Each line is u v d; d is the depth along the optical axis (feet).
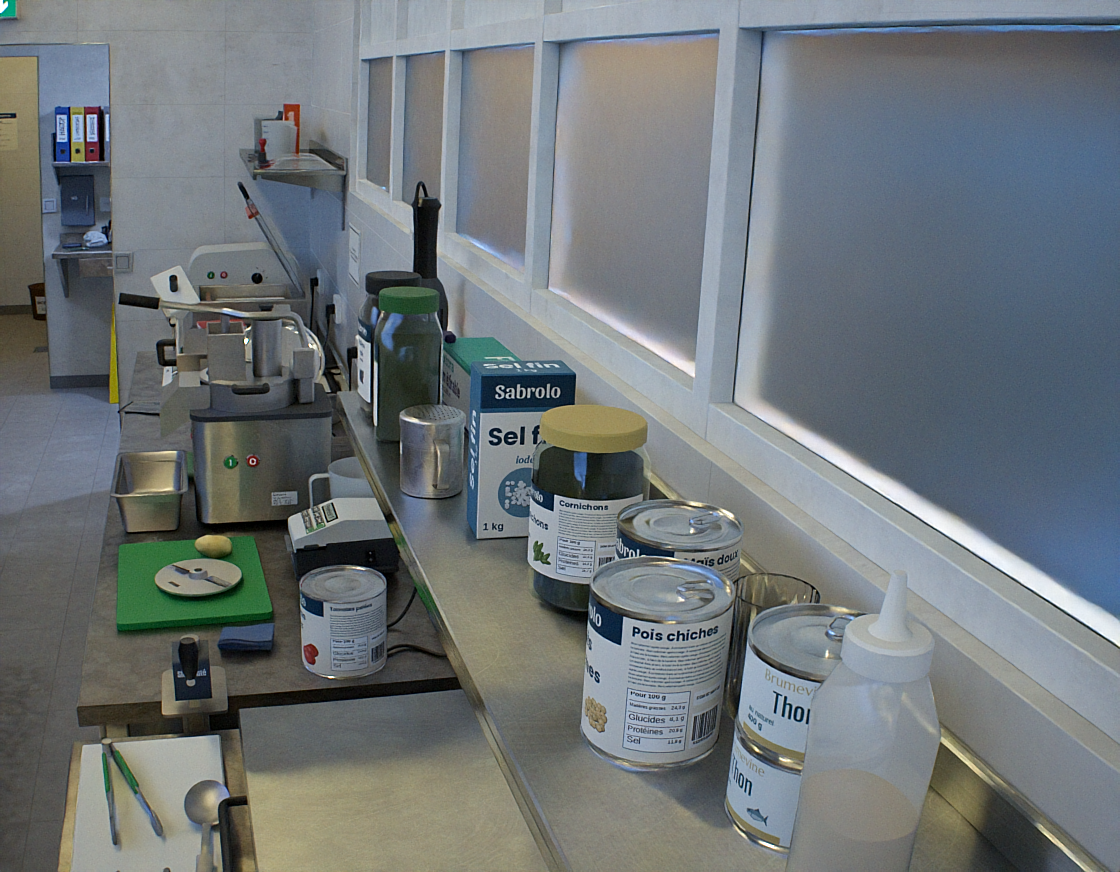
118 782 5.247
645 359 4.410
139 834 4.882
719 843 2.300
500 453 3.746
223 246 14.828
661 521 3.013
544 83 5.495
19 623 12.990
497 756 2.714
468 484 3.921
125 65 14.459
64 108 20.458
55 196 21.750
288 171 11.646
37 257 29.430
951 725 2.500
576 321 5.129
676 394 4.103
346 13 11.742
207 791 5.166
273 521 8.761
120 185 14.905
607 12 4.576
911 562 2.759
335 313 12.712
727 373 3.837
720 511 3.090
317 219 14.860
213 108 14.986
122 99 14.579
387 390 4.699
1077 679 2.197
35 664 12.105
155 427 10.878
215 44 14.740
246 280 14.593
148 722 6.779
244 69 14.957
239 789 5.400
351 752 5.466
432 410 4.155
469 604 3.339
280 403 8.577
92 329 22.747
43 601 13.599
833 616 2.411
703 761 2.599
